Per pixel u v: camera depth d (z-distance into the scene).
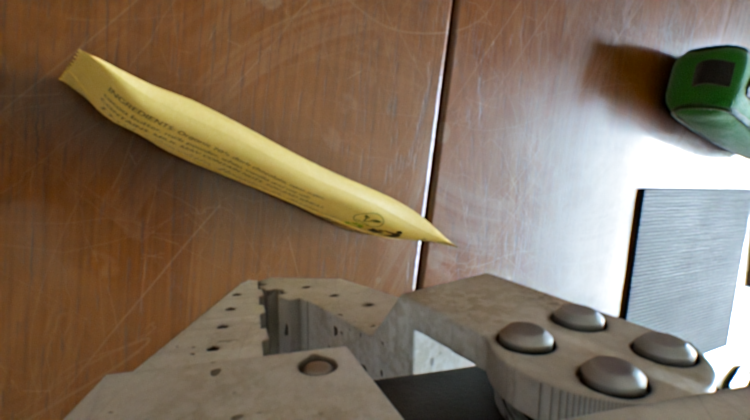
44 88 0.186
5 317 0.190
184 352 0.076
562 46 0.338
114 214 0.205
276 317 0.111
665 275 0.452
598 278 0.401
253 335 0.083
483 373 0.064
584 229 0.382
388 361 0.074
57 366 0.202
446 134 0.294
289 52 0.235
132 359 0.217
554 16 0.330
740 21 0.467
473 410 0.056
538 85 0.331
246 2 0.221
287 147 0.242
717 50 0.378
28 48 0.182
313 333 0.099
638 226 0.417
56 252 0.196
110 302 0.209
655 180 0.427
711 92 0.374
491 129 0.314
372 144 0.268
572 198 0.368
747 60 0.369
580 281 0.389
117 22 0.196
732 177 0.505
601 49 0.361
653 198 0.422
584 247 0.385
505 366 0.051
